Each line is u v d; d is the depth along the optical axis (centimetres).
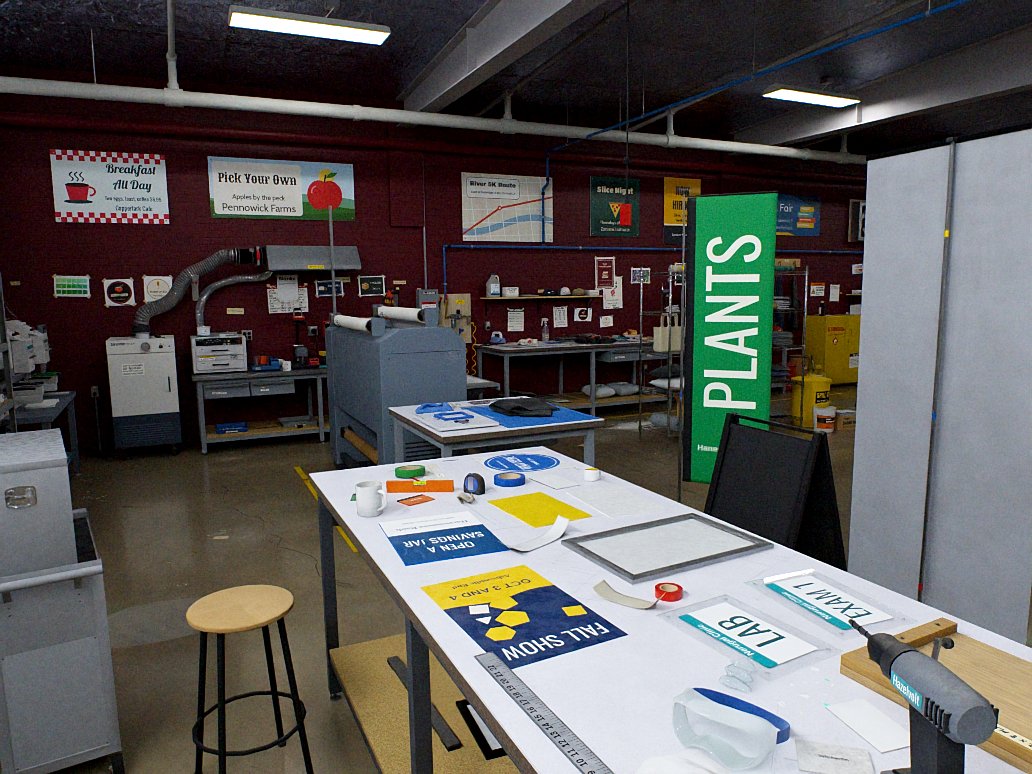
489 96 814.4
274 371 730.6
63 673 226.6
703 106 882.9
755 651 136.8
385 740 221.2
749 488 372.1
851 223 1144.7
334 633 278.4
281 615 220.3
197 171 737.1
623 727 114.3
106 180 702.0
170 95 616.0
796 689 124.1
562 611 155.6
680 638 143.1
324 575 274.1
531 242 908.9
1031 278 247.2
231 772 239.6
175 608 365.3
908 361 295.8
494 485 256.0
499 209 883.8
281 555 437.9
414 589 168.2
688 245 425.2
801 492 340.8
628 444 733.0
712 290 423.4
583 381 965.5
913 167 287.5
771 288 410.8
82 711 230.7
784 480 353.1
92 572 222.2
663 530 204.8
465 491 246.9
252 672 303.3
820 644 139.6
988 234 260.5
